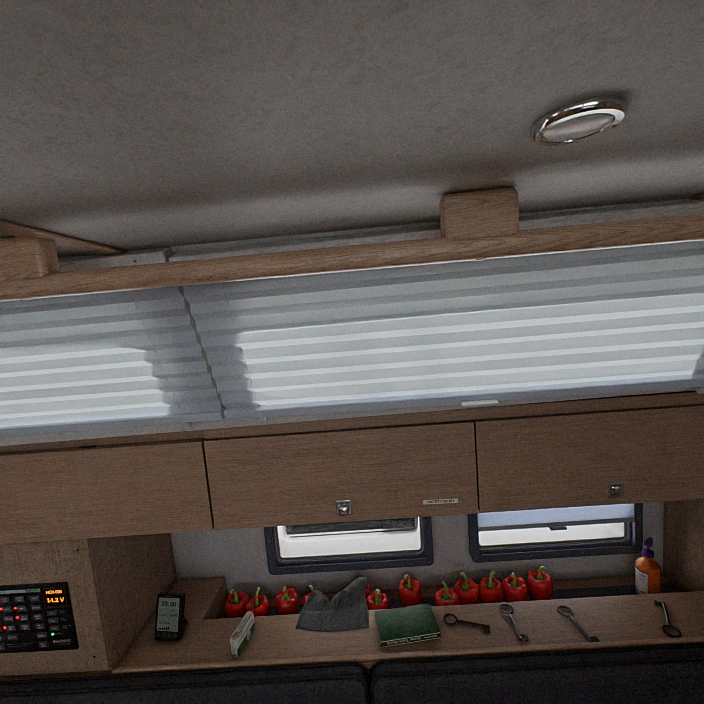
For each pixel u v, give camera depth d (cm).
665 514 141.1
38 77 19.2
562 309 66.0
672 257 61.5
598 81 23.7
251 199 41.9
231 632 121.3
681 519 133.8
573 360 70.6
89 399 78.7
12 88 19.9
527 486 98.6
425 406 79.0
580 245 44.6
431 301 66.1
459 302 65.8
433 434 97.6
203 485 100.4
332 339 70.1
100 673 110.6
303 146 29.6
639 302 65.1
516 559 141.5
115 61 18.5
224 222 50.9
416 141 30.4
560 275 62.9
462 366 72.2
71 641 108.1
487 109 26.1
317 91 22.4
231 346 71.0
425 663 104.8
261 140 28.0
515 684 99.9
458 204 44.7
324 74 20.8
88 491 101.3
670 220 43.6
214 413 78.0
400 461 98.6
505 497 99.1
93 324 70.2
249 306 66.9
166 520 101.8
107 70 19.1
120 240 56.5
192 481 100.4
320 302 66.0
